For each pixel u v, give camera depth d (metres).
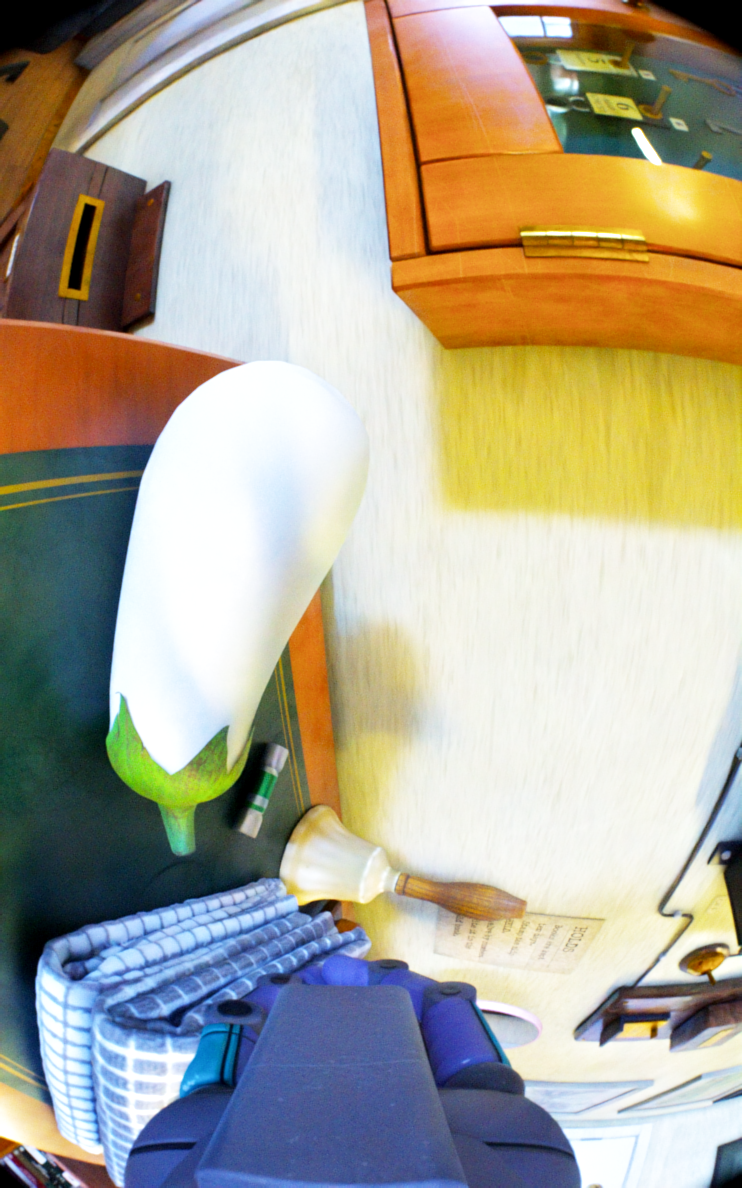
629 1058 0.351
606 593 0.228
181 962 0.114
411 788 0.326
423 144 0.106
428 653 0.286
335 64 0.141
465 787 0.306
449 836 0.327
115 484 0.128
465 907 0.221
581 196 0.095
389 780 0.332
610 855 0.272
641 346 0.169
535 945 0.329
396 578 0.279
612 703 0.244
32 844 0.096
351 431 0.125
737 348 0.129
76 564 0.117
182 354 0.144
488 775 0.295
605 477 0.210
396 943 0.412
